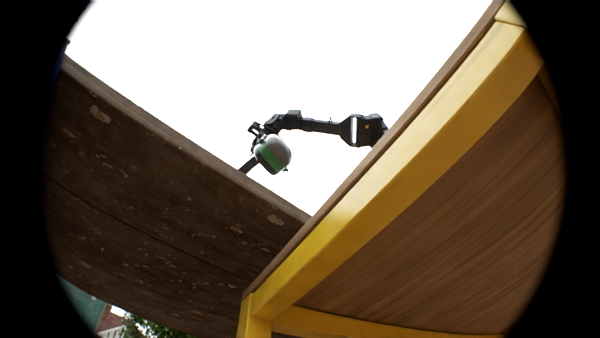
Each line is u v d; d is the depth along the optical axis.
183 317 0.640
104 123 0.298
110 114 0.291
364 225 0.201
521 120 0.186
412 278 0.323
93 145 0.316
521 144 0.200
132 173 0.347
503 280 0.356
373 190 0.189
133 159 0.333
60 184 0.355
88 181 0.353
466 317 0.438
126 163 0.336
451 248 0.286
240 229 0.423
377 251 0.281
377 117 0.634
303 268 0.235
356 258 0.287
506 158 0.209
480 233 0.273
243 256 0.469
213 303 0.585
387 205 0.189
